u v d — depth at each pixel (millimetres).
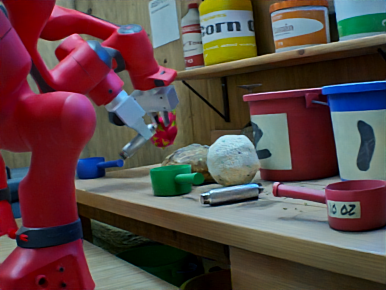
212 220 896
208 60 1663
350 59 1424
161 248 1660
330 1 1430
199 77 1838
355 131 937
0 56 900
